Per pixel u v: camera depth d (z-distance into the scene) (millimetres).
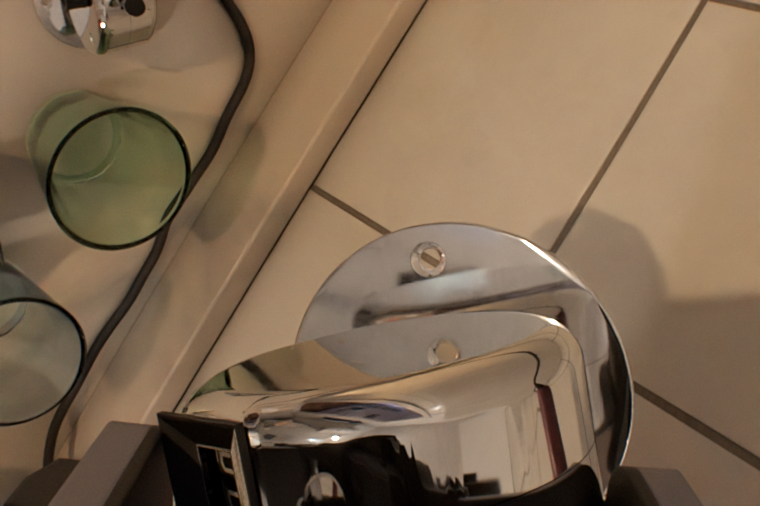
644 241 293
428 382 78
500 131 356
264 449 77
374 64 415
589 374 115
